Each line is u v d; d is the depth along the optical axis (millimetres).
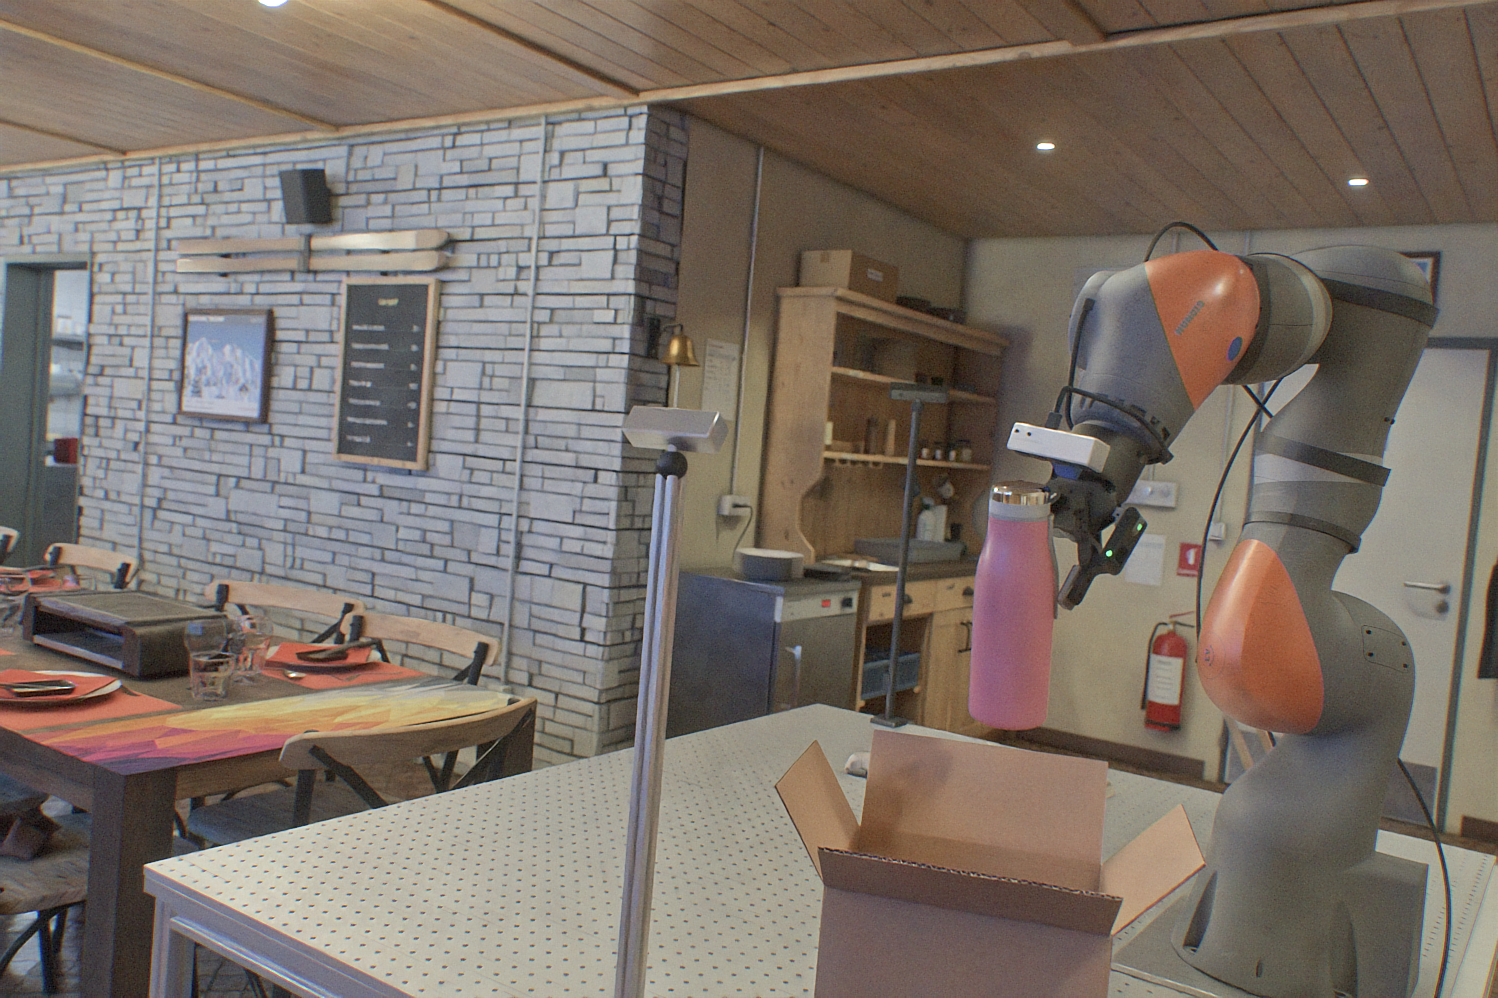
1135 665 5843
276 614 5360
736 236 4681
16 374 6782
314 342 5243
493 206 4606
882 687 4929
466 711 2486
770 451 4966
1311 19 2972
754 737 2382
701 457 4635
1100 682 5938
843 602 4564
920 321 5416
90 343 6224
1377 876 1352
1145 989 1365
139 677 2543
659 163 4283
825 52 3581
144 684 2497
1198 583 1548
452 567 4741
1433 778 5144
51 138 5690
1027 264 6157
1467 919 1692
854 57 3604
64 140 5709
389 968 1259
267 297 5399
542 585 4464
